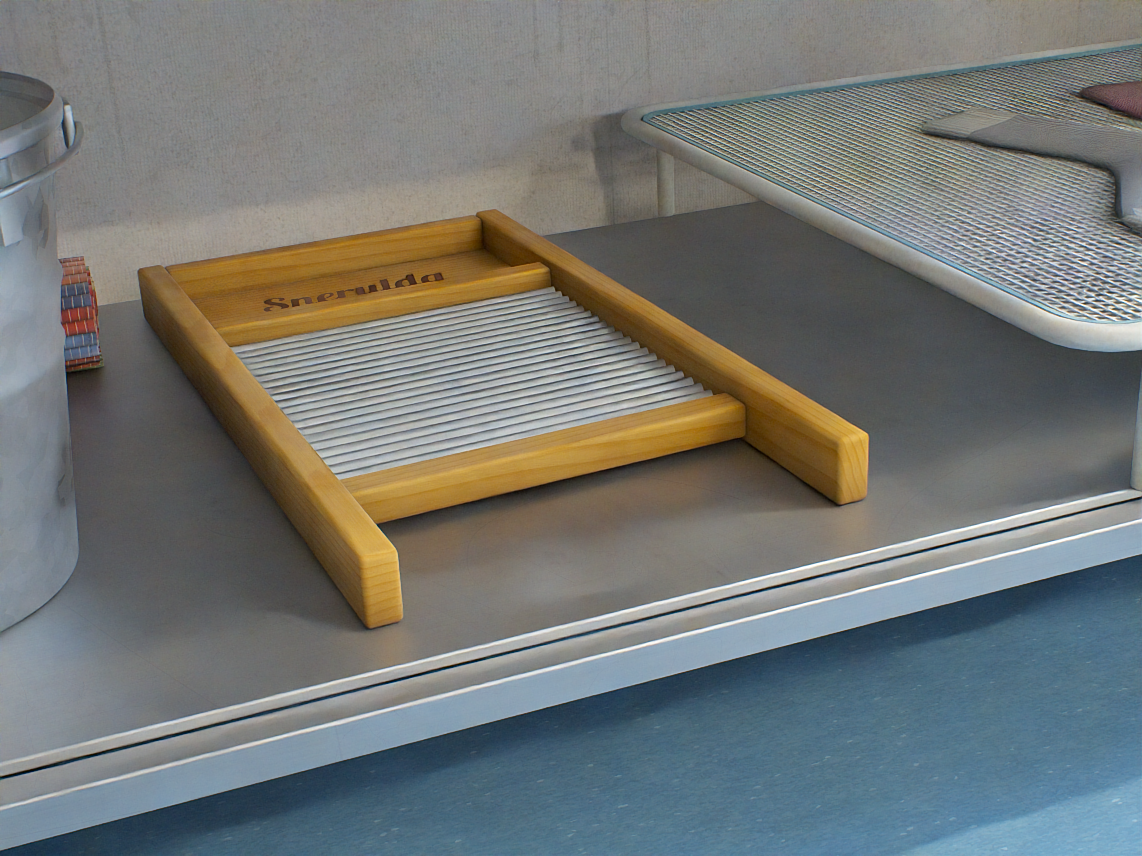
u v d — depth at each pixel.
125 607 0.918
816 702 1.218
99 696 0.835
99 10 1.382
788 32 1.631
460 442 1.056
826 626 0.916
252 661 0.859
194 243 1.482
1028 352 1.212
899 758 1.149
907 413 1.119
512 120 1.555
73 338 1.218
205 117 1.446
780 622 0.902
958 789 1.114
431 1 1.485
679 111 1.533
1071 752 1.147
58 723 0.813
